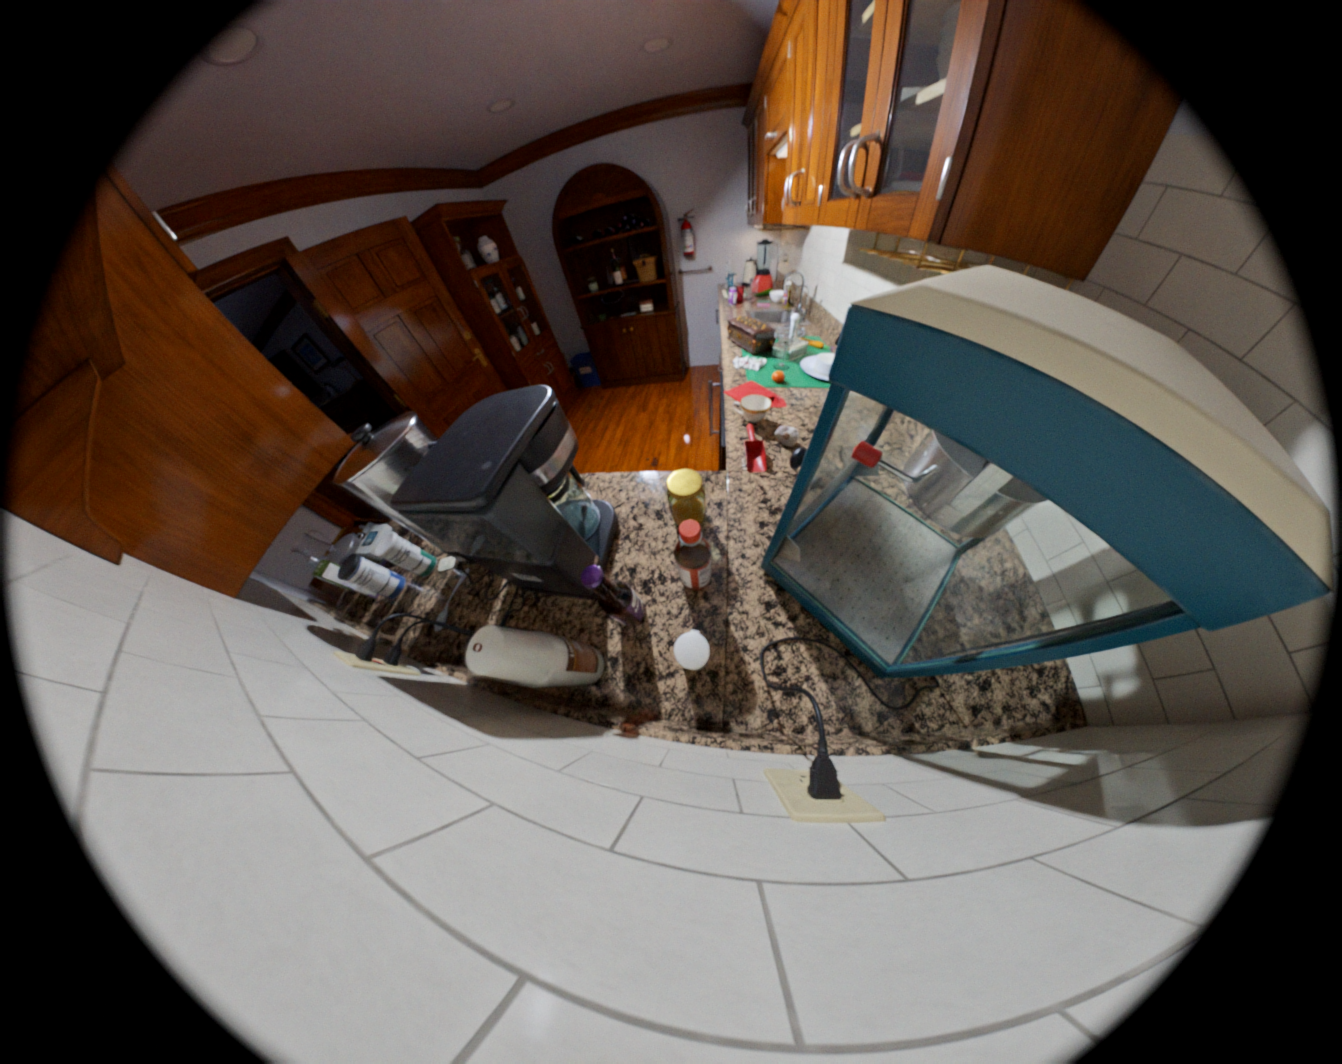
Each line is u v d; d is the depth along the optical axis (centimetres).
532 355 218.0
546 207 171.4
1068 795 7.4
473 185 142.6
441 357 154.3
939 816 10.5
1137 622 6.8
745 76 79.5
